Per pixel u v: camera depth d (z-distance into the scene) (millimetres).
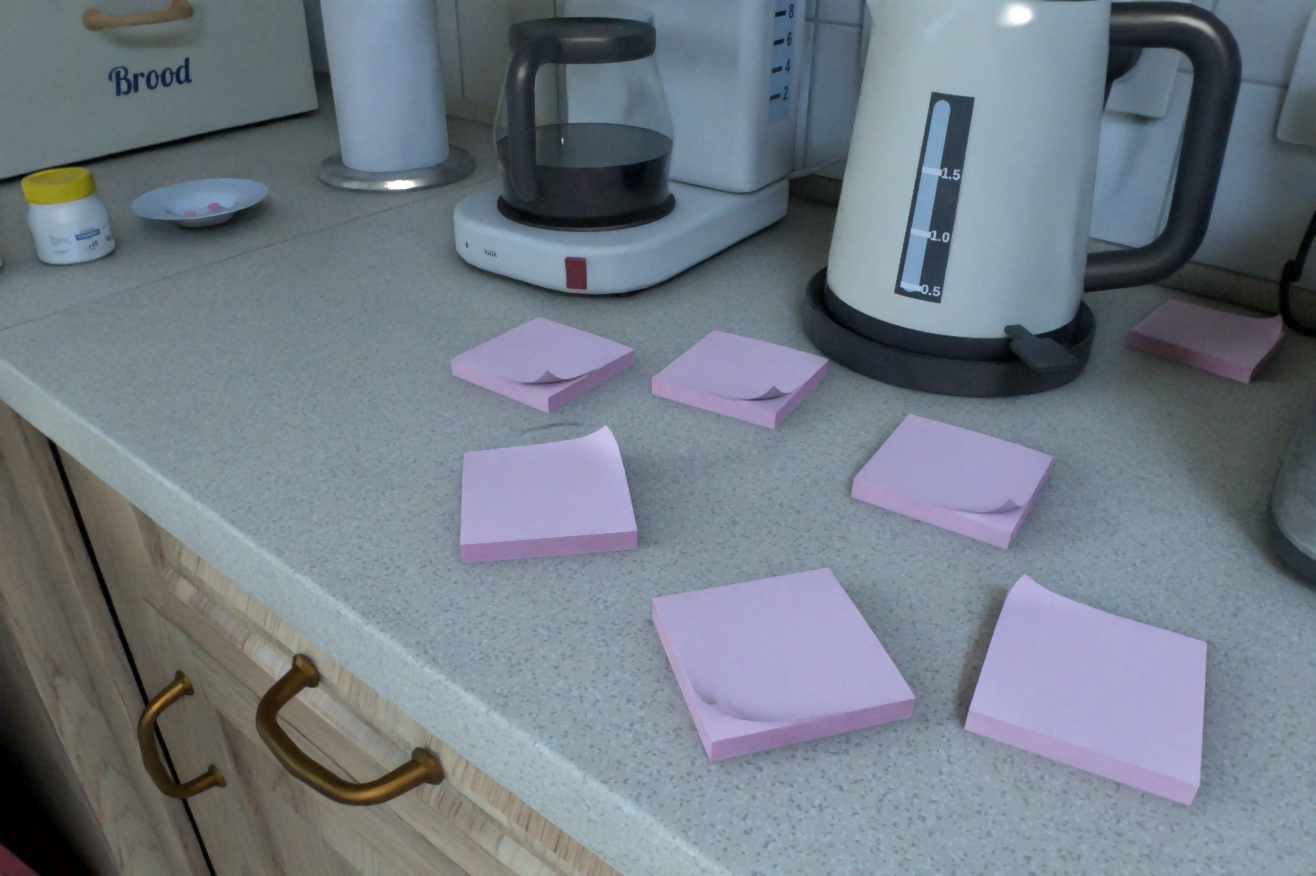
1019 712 337
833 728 339
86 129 933
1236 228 664
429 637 381
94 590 736
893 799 318
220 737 695
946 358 557
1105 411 544
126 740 834
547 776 340
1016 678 351
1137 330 615
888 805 316
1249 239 661
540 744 337
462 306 657
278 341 607
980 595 407
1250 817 311
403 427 519
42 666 789
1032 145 503
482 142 1028
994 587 411
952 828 308
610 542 427
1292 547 410
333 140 1033
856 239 569
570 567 420
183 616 630
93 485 650
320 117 1124
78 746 839
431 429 517
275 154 984
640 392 556
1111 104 674
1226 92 503
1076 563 426
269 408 535
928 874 294
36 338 609
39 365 576
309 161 962
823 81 817
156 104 978
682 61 719
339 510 453
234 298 665
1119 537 443
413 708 389
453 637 381
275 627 535
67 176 710
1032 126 499
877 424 528
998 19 479
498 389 550
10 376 580
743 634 370
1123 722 333
